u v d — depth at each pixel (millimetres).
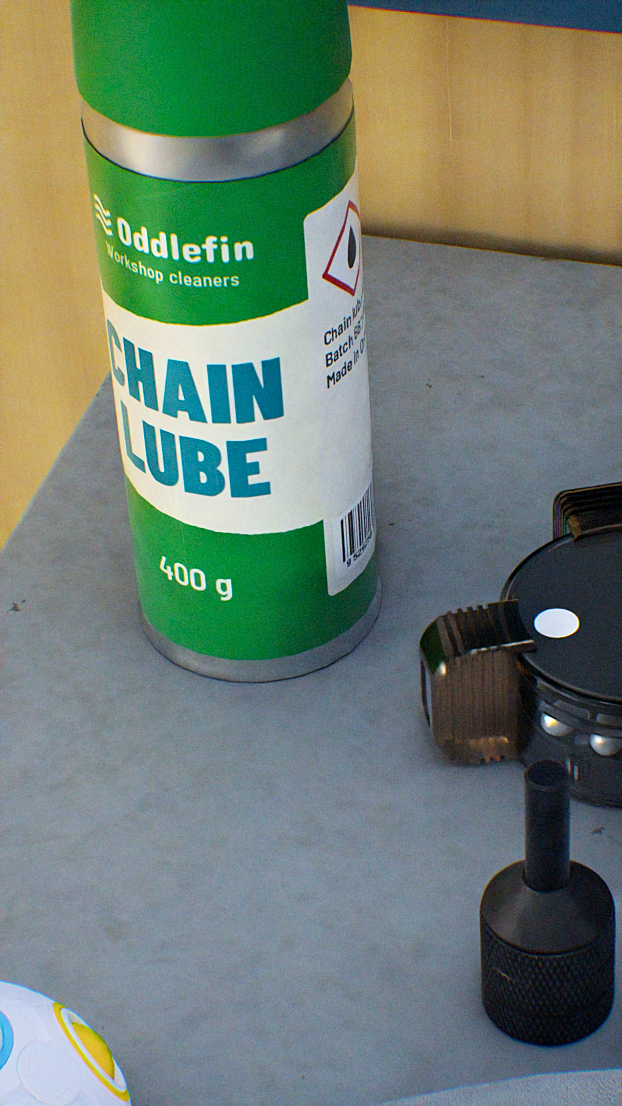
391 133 931
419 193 943
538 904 651
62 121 968
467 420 857
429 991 685
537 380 871
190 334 703
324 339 713
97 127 684
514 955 654
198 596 758
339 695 767
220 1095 664
